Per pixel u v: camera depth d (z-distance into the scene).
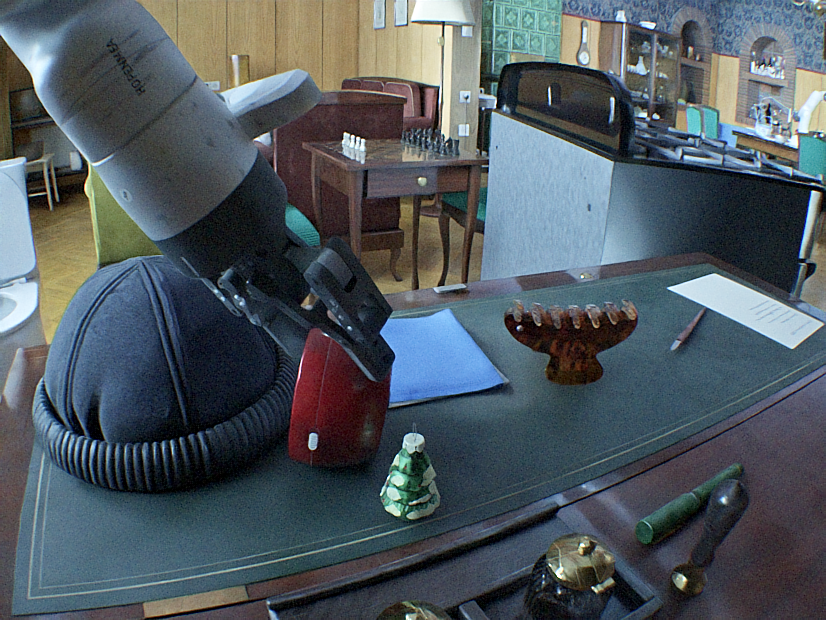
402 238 2.701
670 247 0.982
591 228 1.025
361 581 0.281
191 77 0.249
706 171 0.920
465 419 0.450
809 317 0.636
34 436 0.405
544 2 5.191
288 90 0.274
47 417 0.372
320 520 0.346
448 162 1.906
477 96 4.010
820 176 0.929
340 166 1.838
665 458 0.394
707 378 0.500
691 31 7.110
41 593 0.266
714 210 0.952
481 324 0.611
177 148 0.244
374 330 0.306
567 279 0.743
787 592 0.255
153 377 0.358
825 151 3.672
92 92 0.216
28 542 0.301
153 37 0.227
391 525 0.343
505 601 0.272
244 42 4.981
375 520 0.347
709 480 0.345
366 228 2.649
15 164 1.534
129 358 0.356
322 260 0.277
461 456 0.407
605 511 0.346
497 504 0.359
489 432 0.434
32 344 1.415
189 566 0.303
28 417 0.428
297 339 0.404
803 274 1.015
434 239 3.411
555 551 0.246
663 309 0.655
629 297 0.688
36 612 0.252
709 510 0.256
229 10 4.794
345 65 5.436
